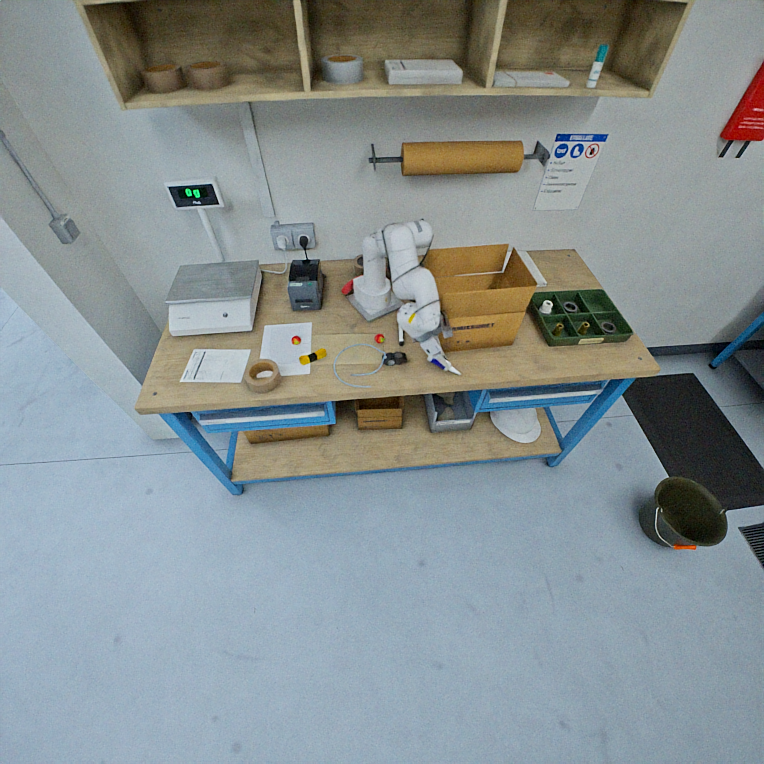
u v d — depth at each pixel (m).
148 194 1.330
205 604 1.558
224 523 1.773
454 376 1.220
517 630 1.503
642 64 0.999
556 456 1.859
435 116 1.223
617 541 1.720
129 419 2.137
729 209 1.595
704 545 1.481
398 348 1.297
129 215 1.384
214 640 1.476
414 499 1.853
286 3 0.954
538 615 1.536
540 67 1.123
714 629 1.485
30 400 2.217
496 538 1.735
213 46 1.010
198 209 1.281
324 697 1.366
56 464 1.954
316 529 1.760
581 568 1.649
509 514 1.805
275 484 1.899
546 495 1.863
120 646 1.453
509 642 1.477
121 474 1.924
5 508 1.797
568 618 1.527
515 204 1.505
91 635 1.473
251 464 1.753
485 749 1.270
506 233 1.611
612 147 1.347
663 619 1.515
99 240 1.437
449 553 1.694
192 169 1.280
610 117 1.263
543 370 1.237
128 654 1.437
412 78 0.971
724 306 2.119
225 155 1.256
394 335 1.337
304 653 1.454
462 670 1.420
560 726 1.306
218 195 1.246
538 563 1.664
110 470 1.937
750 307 2.147
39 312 1.287
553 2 0.995
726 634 1.472
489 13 0.886
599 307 1.434
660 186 1.486
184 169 1.277
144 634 1.483
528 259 1.612
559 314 1.347
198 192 1.229
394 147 1.291
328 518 1.793
